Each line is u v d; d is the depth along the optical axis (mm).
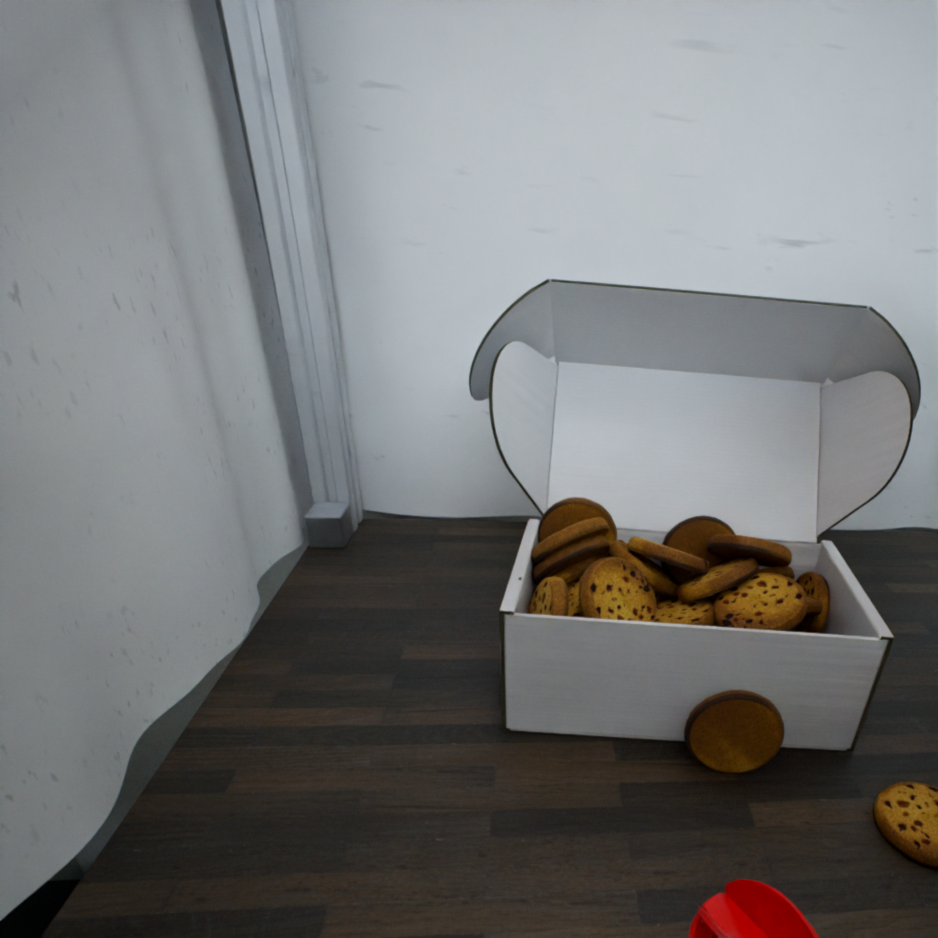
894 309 690
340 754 425
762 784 430
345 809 386
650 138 593
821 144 614
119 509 390
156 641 430
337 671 499
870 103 600
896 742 477
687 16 551
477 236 621
